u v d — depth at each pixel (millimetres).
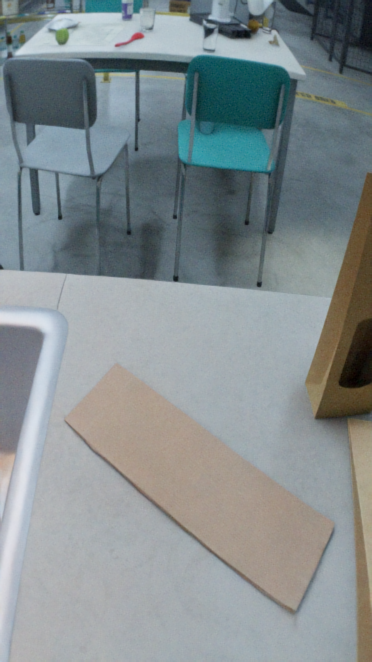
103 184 2561
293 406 445
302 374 473
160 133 3065
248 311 530
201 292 545
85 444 401
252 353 487
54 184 2541
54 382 441
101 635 293
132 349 479
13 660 270
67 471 382
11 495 358
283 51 2078
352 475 393
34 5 6633
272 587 323
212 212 2441
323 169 2945
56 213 2345
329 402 424
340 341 384
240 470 392
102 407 425
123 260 2120
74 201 2429
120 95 3535
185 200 2500
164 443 404
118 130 1959
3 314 495
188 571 333
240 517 362
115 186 2553
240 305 535
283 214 2496
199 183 2637
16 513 348
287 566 334
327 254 2287
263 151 1927
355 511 369
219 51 1918
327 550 346
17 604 299
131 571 329
